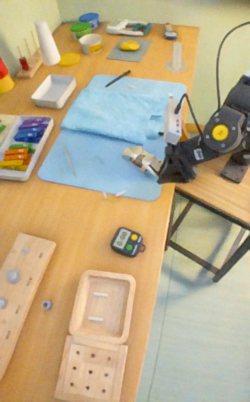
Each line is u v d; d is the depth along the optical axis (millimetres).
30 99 932
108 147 784
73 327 502
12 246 603
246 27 1135
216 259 1336
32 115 883
